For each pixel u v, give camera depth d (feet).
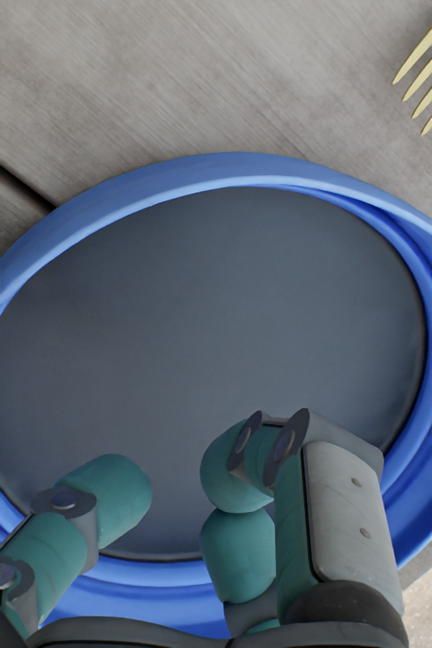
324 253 0.924
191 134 0.833
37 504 0.725
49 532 0.686
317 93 0.840
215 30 0.786
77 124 0.803
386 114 0.868
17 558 0.651
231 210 0.874
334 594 0.438
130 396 0.957
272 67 0.816
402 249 0.915
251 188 0.867
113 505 0.748
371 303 0.973
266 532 0.768
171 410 0.978
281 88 0.829
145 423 0.980
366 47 0.826
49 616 1.002
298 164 0.796
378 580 0.461
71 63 0.772
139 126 0.817
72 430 0.968
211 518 0.776
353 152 0.882
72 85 0.783
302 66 0.822
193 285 0.904
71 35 0.760
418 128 0.884
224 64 0.804
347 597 0.435
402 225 0.903
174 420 0.986
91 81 0.785
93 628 0.406
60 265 0.864
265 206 0.880
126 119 0.811
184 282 0.900
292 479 0.547
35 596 0.633
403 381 1.048
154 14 0.766
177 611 1.093
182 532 1.095
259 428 0.682
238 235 0.889
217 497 0.746
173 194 0.736
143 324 0.914
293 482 0.543
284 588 0.469
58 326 0.897
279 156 0.846
